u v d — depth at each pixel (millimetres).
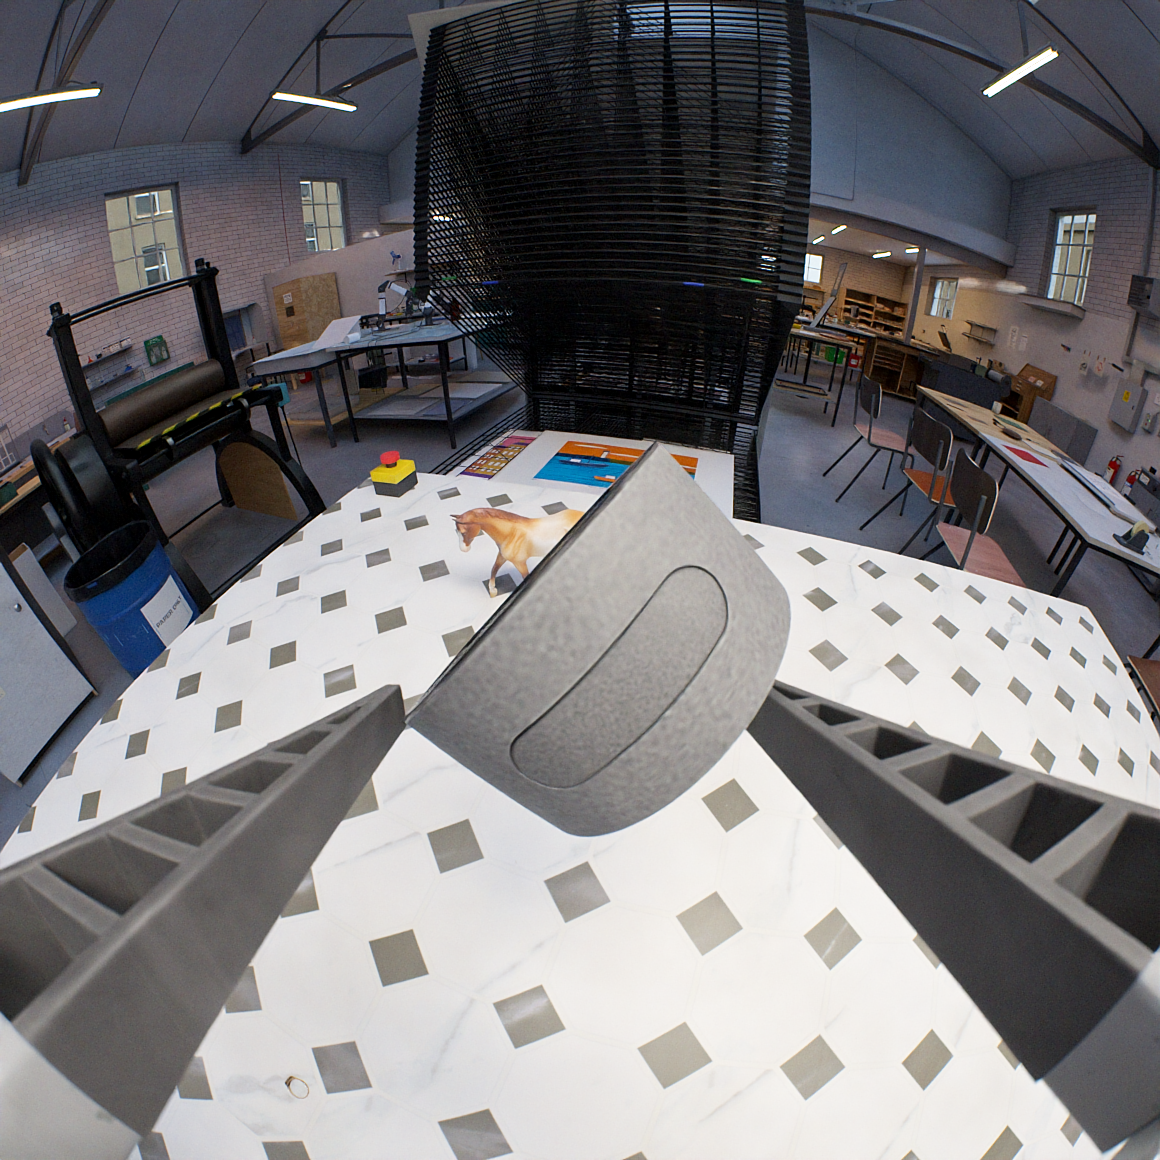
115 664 1436
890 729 58
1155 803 201
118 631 1096
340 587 615
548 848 336
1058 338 3225
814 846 317
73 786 294
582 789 78
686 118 833
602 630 70
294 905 271
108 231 2540
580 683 71
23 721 861
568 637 70
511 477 1388
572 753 74
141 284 3519
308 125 4226
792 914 272
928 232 4352
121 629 1102
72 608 1748
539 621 69
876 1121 108
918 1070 131
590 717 72
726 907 286
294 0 1510
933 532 2269
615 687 72
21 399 2343
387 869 312
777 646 83
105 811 286
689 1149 127
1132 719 314
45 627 1020
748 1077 169
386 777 384
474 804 367
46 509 1078
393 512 787
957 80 1968
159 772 345
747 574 86
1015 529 2361
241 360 5685
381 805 360
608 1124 151
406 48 3477
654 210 1250
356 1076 164
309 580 629
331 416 3419
